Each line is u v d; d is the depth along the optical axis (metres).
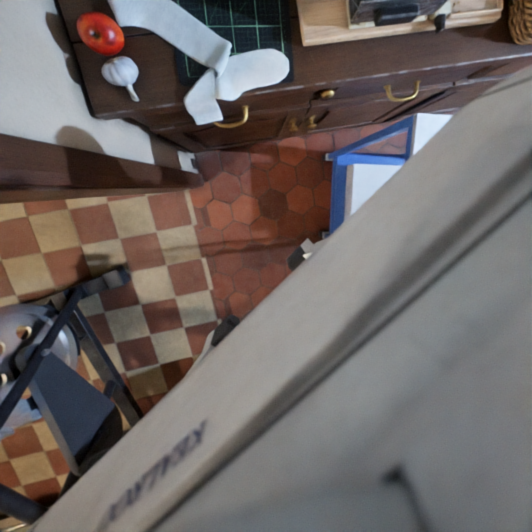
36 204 1.339
